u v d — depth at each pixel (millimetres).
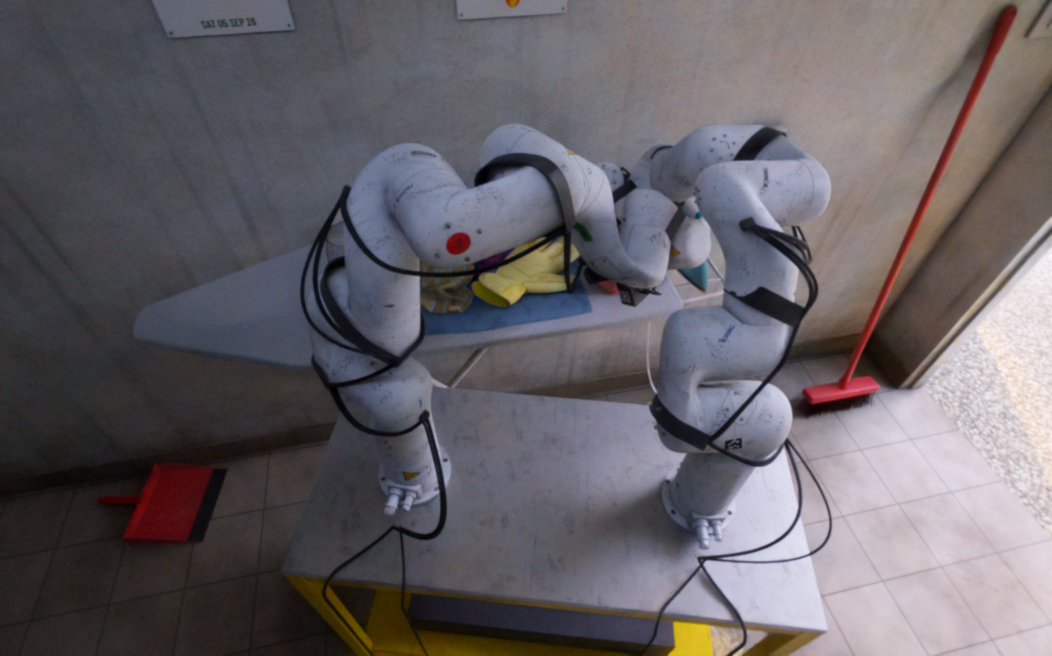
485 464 1001
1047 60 1398
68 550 1672
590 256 745
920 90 1383
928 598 1613
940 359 1975
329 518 931
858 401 2013
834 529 1746
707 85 1248
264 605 1578
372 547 900
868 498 1816
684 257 823
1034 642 1540
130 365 1496
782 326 685
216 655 1493
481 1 1019
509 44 1091
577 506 951
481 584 864
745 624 841
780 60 1241
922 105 1419
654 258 779
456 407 1081
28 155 1053
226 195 1197
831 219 1661
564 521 933
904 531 1745
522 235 585
